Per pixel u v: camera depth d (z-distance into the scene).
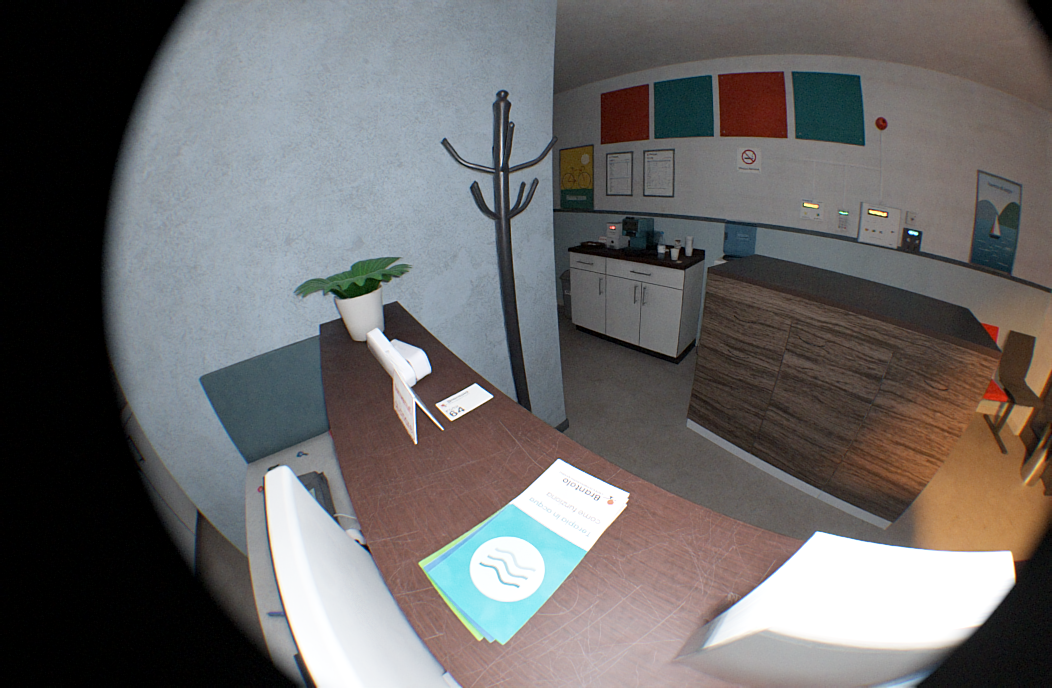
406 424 0.340
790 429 1.166
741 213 2.278
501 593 0.152
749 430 1.362
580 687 0.075
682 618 0.135
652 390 2.159
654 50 1.982
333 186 0.609
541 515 0.245
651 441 1.649
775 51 1.637
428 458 0.300
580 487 0.285
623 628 0.131
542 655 0.102
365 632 0.068
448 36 0.747
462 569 0.167
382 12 0.519
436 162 0.882
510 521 0.232
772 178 2.042
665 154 2.550
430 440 0.332
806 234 1.979
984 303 1.008
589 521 0.241
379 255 0.783
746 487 1.232
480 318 1.162
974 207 0.977
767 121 1.910
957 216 1.105
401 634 0.108
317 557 0.099
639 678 0.083
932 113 1.033
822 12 0.965
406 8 0.576
